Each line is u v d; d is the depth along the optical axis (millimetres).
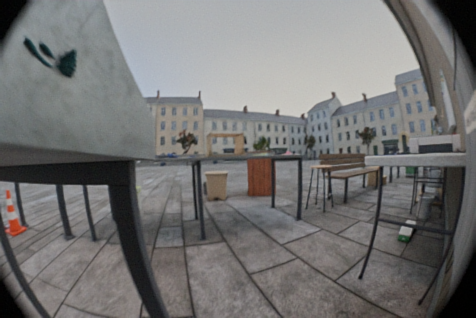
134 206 234
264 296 657
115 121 105
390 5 488
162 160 1251
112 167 216
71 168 187
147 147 238
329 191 2411
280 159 2122
